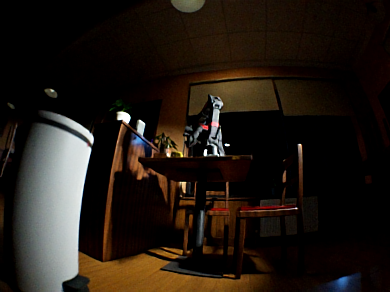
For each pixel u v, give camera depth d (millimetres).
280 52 2257
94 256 838
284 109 2137
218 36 2169
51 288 275
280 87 2284
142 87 3100
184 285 691
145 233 1365
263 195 2002
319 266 704
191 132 1370
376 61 1288
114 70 2875
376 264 365
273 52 2291
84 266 664
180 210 2052
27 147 373
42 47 222
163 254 1279
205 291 627
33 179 360
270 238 1631
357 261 533
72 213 472
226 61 2642
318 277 560
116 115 1302
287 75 2369
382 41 937
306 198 1589
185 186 2318
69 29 204
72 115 3514
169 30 2102
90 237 896
